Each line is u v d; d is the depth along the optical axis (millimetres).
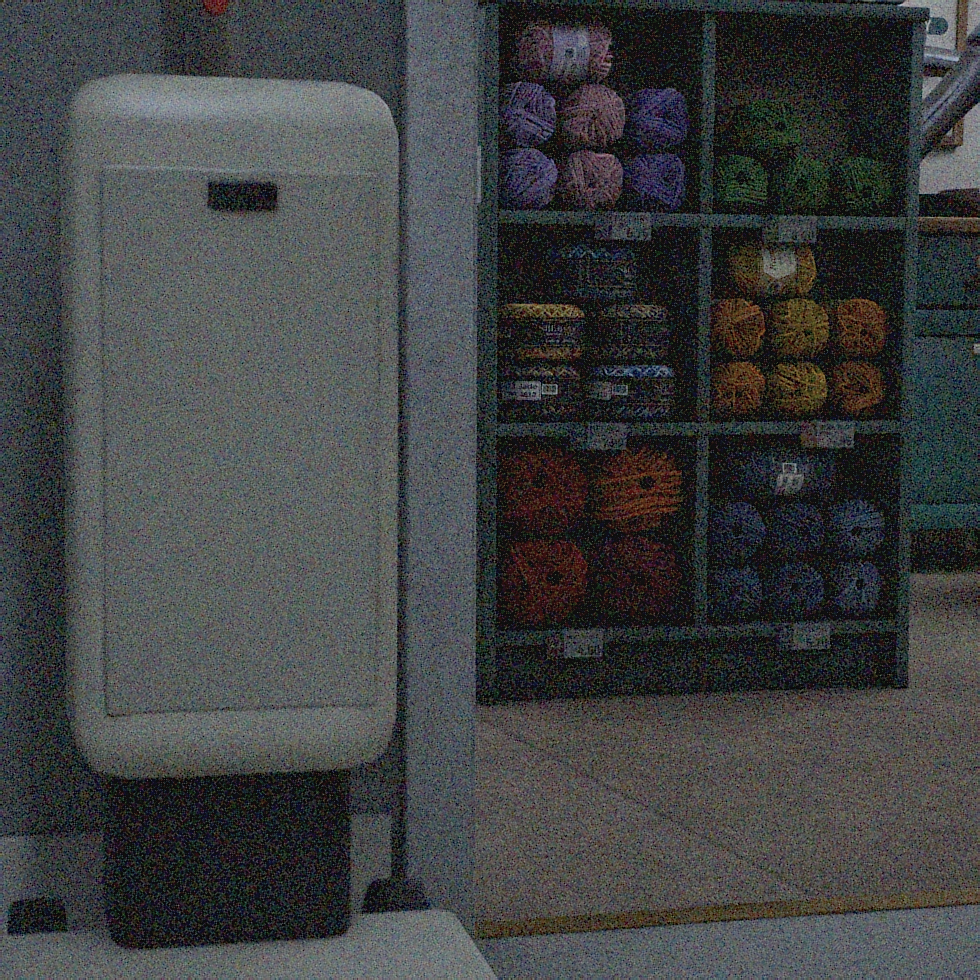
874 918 1772
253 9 1554
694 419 2893
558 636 2850
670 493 2894
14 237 1518
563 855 1983
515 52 2842
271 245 1316
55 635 1547
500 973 1606
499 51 2946
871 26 2976
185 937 1381
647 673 2922
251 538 1330
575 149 2876
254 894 1388
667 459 2896
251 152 1310
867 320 2957
